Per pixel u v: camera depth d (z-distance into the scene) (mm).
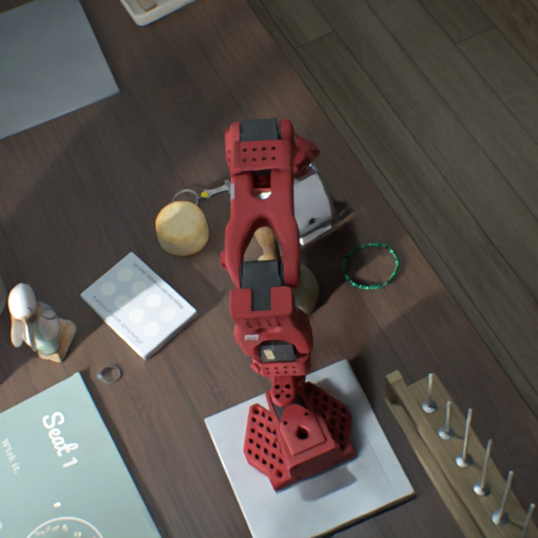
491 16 2532
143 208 1238
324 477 1040
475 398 1075
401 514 1024
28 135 1313
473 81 2439
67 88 1340
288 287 866
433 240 2240
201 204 1232
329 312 1143
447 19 2542
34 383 1140
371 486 1030
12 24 1408
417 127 2391
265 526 1022
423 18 2552
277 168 912
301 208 1121
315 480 1039
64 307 1183
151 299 1161
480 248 2217
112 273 1184
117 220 1234
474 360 1096
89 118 1316
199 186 1245
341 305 1146
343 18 2580
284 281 877
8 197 1269
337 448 984
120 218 1235
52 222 1243
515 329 2116
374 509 1019
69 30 1390
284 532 1017
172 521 1046
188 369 1128
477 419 1064
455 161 2334
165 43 1364
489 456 1031
